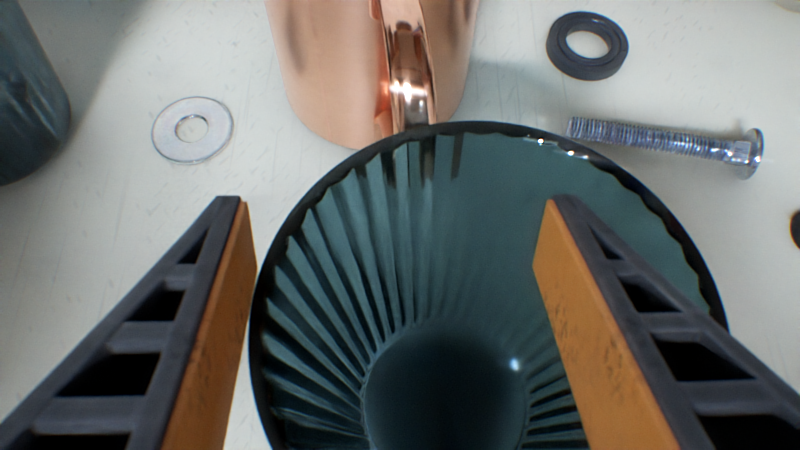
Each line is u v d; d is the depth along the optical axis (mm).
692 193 242
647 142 241
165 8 281
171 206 235
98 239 228
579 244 86
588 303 80
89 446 60
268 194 238
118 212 233
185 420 61
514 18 282
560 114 258
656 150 251
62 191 237
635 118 258
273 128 252
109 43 271
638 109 260
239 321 88
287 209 235
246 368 208
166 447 57
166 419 59
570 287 87
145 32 274
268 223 233
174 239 229
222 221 88
